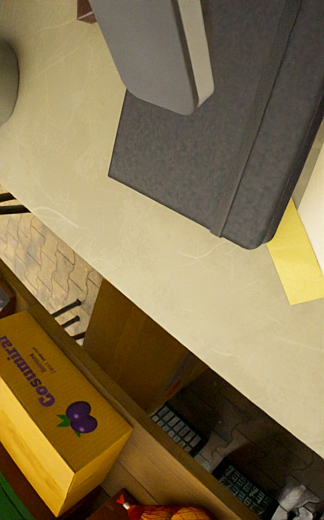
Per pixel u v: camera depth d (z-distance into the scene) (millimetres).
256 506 1311
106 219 205
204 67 61
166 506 478
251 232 132
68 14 189
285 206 132
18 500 530
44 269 1963
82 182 212
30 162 246
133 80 72
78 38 188
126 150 164
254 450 1264
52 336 581
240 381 167
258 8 109
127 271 203
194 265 170
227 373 171
